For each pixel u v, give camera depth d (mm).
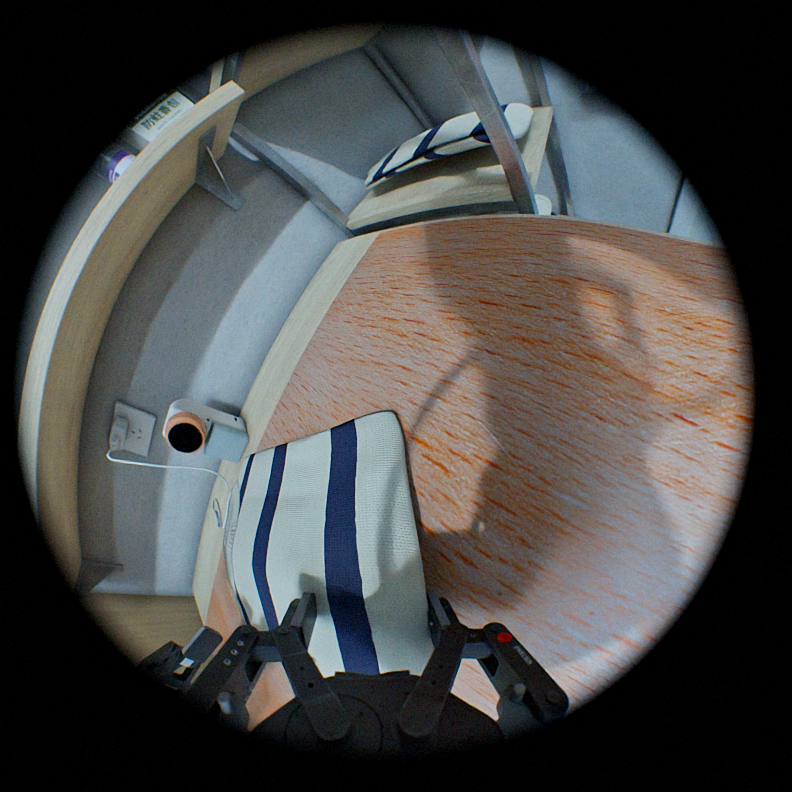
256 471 251
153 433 299
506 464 133
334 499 156
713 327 55
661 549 52
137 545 275
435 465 161
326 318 324
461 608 108
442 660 53
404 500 138
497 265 186
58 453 114
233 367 387
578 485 101
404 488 143
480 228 214
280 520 171
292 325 396
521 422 136
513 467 129
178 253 248
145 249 203
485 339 171
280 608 123
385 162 308
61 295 75
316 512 157
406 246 279
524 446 130
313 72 193
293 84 193
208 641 92
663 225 264
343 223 405
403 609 93
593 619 58
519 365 149
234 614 234
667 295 82
